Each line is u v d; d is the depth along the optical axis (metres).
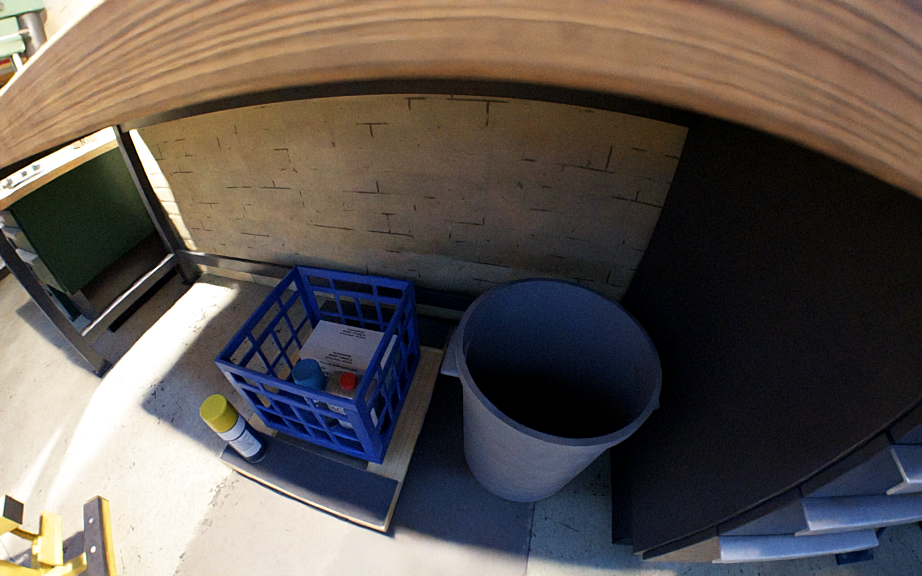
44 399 0.817
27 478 0.581
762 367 0.319
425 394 0.837
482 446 0.600
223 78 0.067
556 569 0.595
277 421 0.756
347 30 0.056
